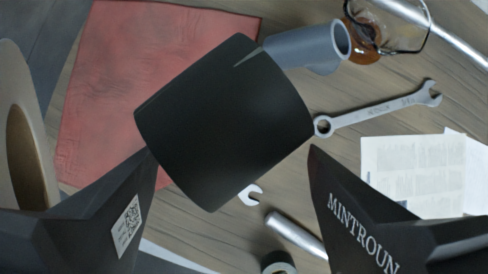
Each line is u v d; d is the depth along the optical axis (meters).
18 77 0.136
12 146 0.156
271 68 0.095
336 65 0.392
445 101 0.424
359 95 0.428
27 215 0.051
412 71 0.426
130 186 0.096
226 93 0.095
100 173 0.437
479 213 0.420
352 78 0.428
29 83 0.164
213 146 0.095
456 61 0.423
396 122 0.427
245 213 0.432
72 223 0.062
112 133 0.437
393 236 0.065
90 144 0.438
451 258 0.052
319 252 0.410
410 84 0.426
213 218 0.433
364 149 0.427
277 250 0.430
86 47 0.437
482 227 0.051
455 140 0.422
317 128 0.430
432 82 0.417
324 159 0.112
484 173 0.420
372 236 0.075
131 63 0.436
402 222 0.071
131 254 0.097
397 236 0.064
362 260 0.080
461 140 0.422
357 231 0.084
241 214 0.432
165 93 0.102
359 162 0.428
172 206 0.435
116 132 0.437
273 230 0.417
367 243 0.077
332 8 0.429
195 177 0.096
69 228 0.061
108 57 0.437
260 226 0.432
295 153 0.431
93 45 0.437
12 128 0.149
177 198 0.435
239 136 0.096
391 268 0.064
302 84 0.430
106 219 0.080
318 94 0.430
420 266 0.053
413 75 0.426
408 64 0.426
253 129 0.096
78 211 0.073
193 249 0.434
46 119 0.441
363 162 0.427
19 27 1.369
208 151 0.095
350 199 0.088
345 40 0.357
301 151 0.430
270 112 0.096
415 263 0.055
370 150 0.427
